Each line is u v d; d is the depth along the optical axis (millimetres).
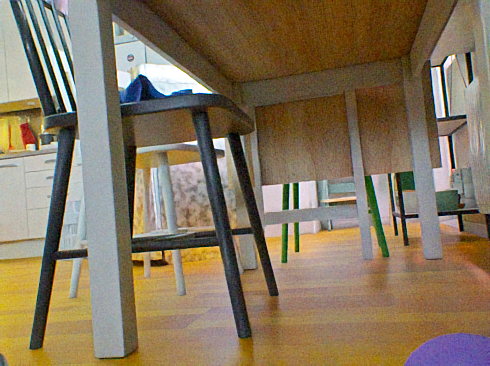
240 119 1079
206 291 1433
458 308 965
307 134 1913
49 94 1011
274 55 1594
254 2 1177
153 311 1208
